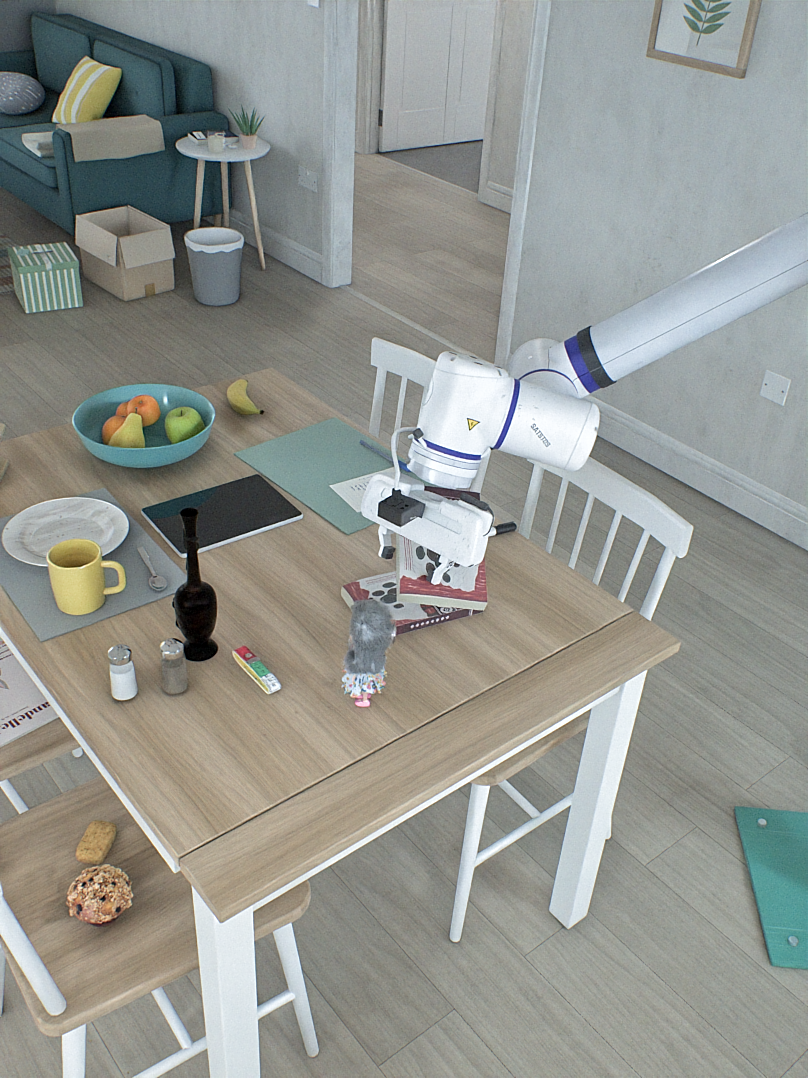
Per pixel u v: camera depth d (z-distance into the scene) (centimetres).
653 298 146.1
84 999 143.4
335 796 137.3
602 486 197.3
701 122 309.2
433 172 656.3
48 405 377.5
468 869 196.2
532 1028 191.7
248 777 139.2
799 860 225.3
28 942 130.9
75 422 199.4
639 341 146.1
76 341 423.3
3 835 165.2
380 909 210.8
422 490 150.1
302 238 493.4
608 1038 190.9
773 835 230.6
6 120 534.1
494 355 434.5
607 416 375.6
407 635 165.2
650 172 328.9
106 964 147.9
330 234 472.6
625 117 329.6
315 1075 182.3
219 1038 145.3
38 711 187.3
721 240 316.9
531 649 164.1
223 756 142.0
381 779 140.2
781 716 264.0
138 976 146.6
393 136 683.9
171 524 185.6
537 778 242.2
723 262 142.3
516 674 159.5
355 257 521.9
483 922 209.6
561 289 374.7
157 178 494.1
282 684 154.4
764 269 139.3
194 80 496.5
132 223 481.0
